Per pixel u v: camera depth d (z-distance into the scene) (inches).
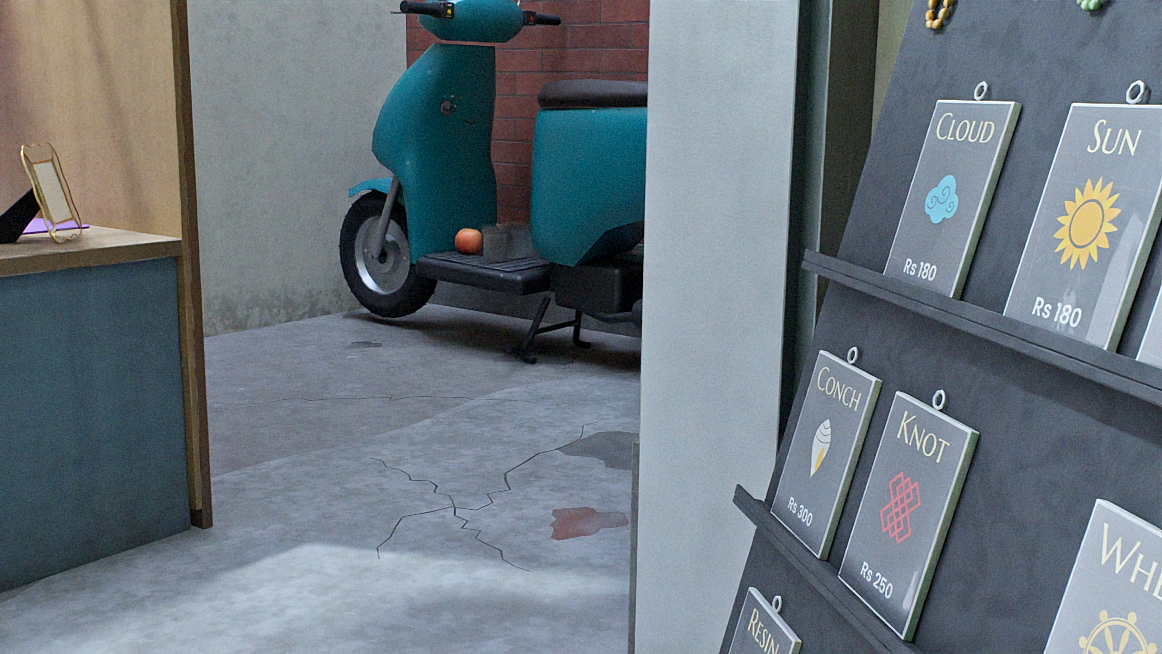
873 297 37.17
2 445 69.18
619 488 90.35
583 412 111.44
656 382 55.03
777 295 50.51
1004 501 28.61
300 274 152.35
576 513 84.84
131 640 64.53
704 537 54.69
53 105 83.32
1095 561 24.78
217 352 134.11
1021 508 27.94
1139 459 24.63
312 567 74.67
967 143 33.31
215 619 67.22
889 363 35.31
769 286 50.68
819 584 34.04
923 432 32.18
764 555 40.50
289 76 146.85
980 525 29.31
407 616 67.97
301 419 107.76
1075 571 25.29
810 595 36.78
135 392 75.90
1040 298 28.51
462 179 140.54
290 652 63.44
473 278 131.15
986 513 29.18
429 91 133.32
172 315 77.40
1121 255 26.10
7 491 69.80
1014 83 32.24
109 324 73.79
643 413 55.76
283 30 145.21
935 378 32.73
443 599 70.30
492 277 129.44
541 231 126.98
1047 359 26.42
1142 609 23.24
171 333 77.51
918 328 34.18
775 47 48.84
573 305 127.69
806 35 45.58
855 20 45.79
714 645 55.27
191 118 75.75
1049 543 26.72
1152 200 25.55
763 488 52.37
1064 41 30.45
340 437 102.43
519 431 104.95
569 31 145.20
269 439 101.54
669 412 54.84
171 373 77.91
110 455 75.03
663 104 52.54
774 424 51.54
